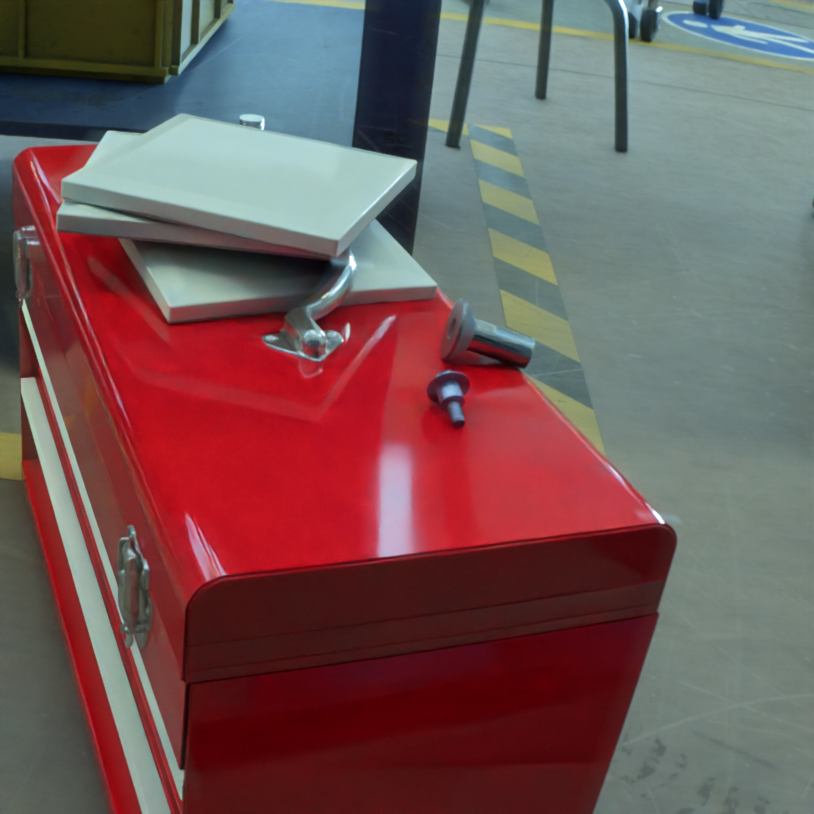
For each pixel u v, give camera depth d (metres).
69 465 0.830
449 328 0.607
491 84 2.229
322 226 0.608
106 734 0.734
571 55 2.524
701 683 0.819
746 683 0.819
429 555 0.467
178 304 0.620
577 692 0.528
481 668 0.504
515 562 0.479
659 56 2.619
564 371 1.217
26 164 0.843
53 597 0.861
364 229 0.703
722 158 1.940
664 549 0.498
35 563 0.910
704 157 1.933
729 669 0.832
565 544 0.481
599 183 1.757
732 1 3.525
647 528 0.489
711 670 0.831
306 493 0.498
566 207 1.651
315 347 0.597
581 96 2.211
